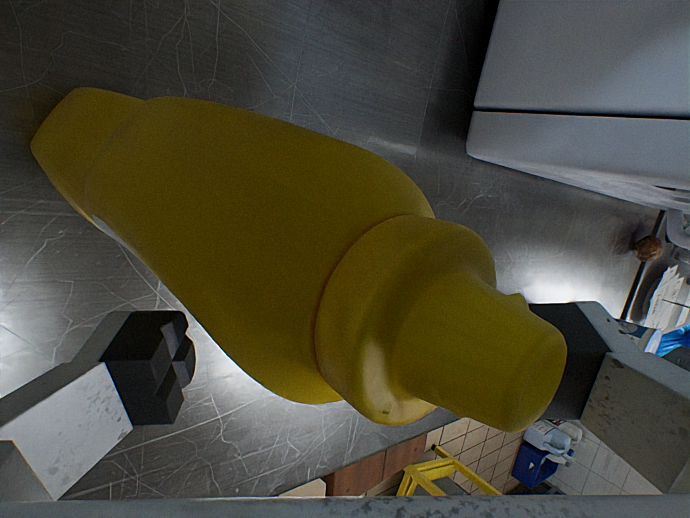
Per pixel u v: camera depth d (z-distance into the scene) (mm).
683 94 217
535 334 65
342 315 72
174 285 82
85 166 131
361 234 81
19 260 182
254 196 79
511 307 70
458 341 67
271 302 80
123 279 210
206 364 254
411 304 73
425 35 281
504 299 72
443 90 307
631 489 2903
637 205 619
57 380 74
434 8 279
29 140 172
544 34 268
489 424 68
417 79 289
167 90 197
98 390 78
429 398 74
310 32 232
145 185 82
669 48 221
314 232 79
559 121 262
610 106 241
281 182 81
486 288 74
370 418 79
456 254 78
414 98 293
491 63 295
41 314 193
